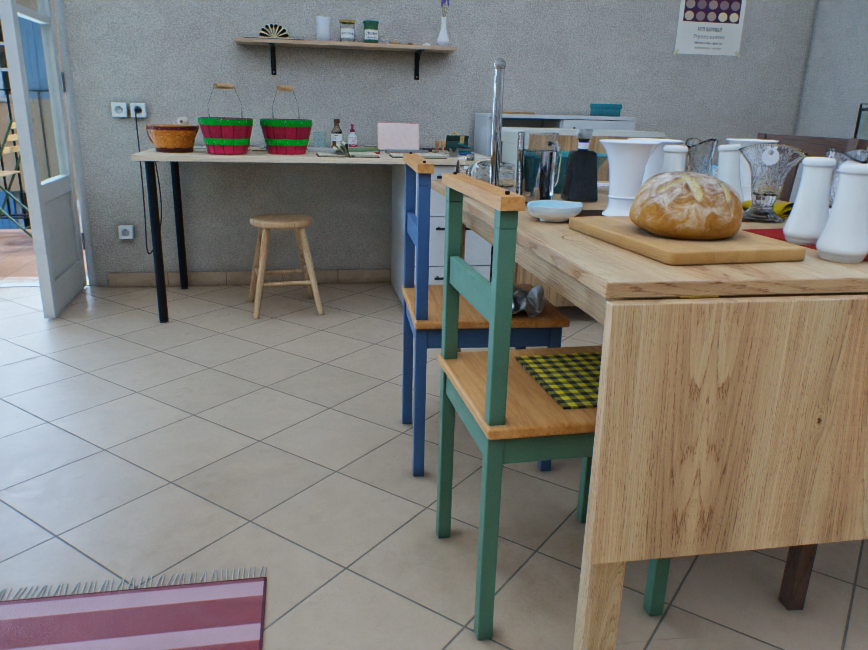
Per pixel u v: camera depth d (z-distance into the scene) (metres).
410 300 1.991
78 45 3.464
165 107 3.615
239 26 3.566
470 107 3.891
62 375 2.586
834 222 1.125
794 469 1.068
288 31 3.613
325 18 3.486
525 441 1.247
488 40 3.803
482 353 1.574
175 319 3.285
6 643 1.306
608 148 1.513
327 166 3.847
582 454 1.281
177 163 3.628
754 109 4.192
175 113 3.632
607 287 0.960
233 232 3.861
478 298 1.268
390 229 4.012
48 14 3.358
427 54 3.768
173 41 3.533
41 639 1.318
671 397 0.995
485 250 3.391
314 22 3.623
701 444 1.025
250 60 3.622
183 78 3.590
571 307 3.666
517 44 3.836
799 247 1.126
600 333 3.247
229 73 3.622
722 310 0.973
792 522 1.094
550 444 1.260
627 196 1.529
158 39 3.518
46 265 3.149
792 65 4.153
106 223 3.730
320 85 3.718
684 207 1.144
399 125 3.664
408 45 3.548
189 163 3.715
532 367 1.486
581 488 1.728
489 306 1.203
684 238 1.161
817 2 4.068
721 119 4.173
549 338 1.877
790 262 1.120
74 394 2.423
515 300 1.922
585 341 3.128
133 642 1.316
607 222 1.330
